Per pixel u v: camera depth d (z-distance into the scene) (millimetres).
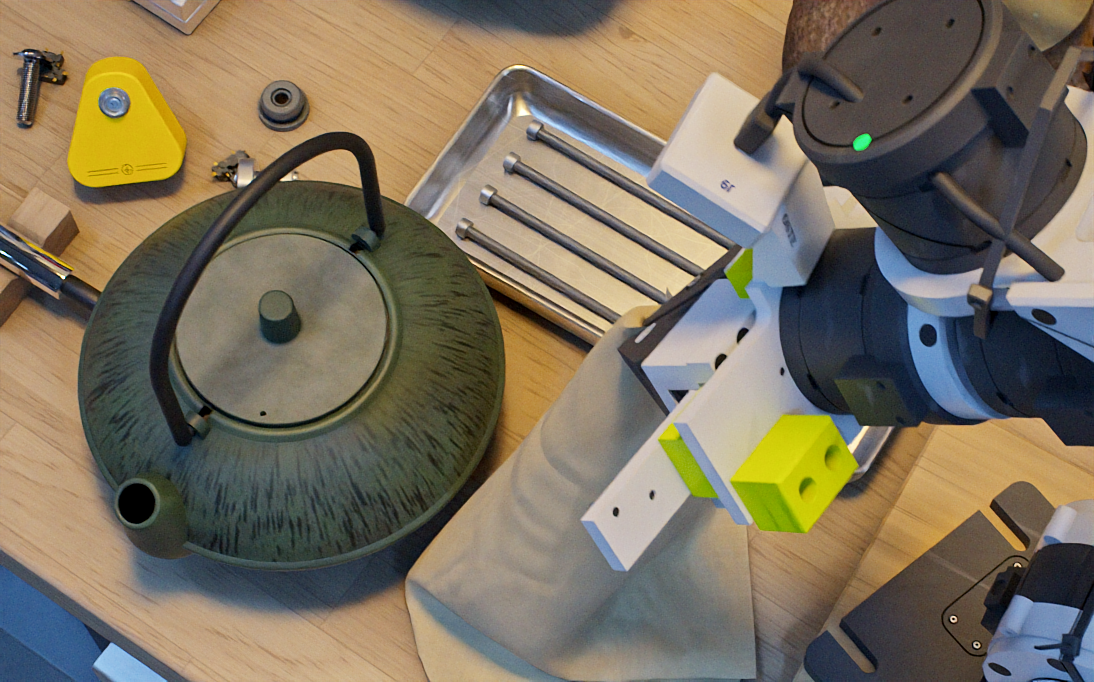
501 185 1054
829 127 578
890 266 612
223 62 1077
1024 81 555
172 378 924
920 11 585
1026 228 581
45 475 996
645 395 806
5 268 1013
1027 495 985
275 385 921
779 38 1094
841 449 676
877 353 656
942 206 574
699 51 1090
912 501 992
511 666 967
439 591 942
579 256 1042
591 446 827
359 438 922
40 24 1081
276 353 926
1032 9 965
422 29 1088
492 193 1043
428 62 1082
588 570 893
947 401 654
